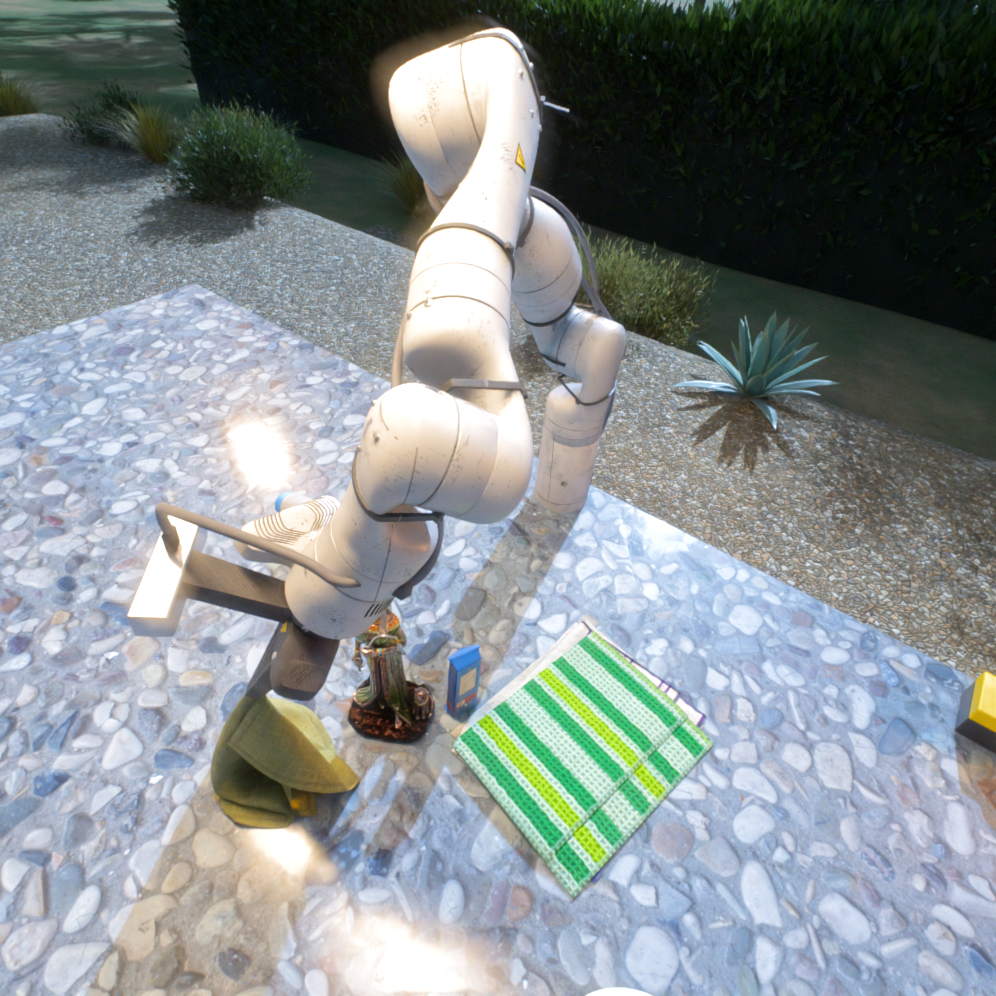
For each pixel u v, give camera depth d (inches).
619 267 124.44
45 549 36.32
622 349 34.21
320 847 25.55
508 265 16.60
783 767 29.17
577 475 38.90
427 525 16.47
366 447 13.58
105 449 43.16
